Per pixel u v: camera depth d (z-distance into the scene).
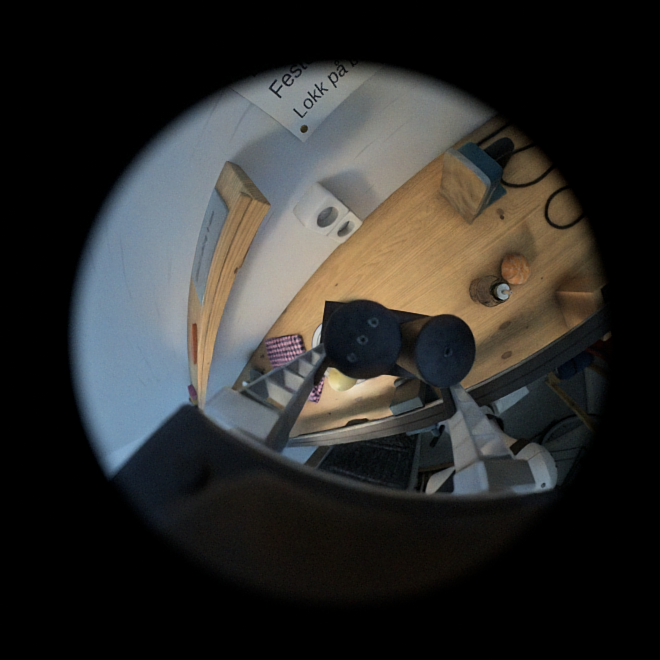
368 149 0.156
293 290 0.455
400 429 0.303
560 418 0.612
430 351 0.060
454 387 0.074
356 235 0.348
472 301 0.268
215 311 0.160
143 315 0.154
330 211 0.227
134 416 0.305
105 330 0.104
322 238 0.319
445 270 0.280
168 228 0.105
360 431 0.359
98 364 0.112
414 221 0.279
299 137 0.104
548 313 0.183
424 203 0.256
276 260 0.295
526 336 0.220
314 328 0.482
